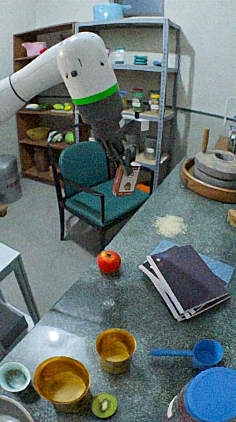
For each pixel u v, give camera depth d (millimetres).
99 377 477
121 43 2193
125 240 893
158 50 2075
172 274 697
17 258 1032
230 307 638
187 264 726
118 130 556
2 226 2350
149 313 636
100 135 562
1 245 1075
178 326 597
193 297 626
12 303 1606
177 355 485
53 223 2422
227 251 842
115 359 517
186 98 2202
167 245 866
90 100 484
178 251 773
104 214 1668
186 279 679
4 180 2547
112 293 694
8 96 576
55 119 3039
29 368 480
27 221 2435
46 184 3093
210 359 503
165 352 488
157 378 474
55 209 2627
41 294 1700
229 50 1765
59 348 537
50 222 2434
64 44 411
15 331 1211
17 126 2862
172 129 2410
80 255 2064
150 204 1096
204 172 1185
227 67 1860
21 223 2404
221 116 2122
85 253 2086
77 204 1868
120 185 674
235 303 648
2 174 2507
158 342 559
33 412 384
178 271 705
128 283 727
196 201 1127
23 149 3070
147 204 1095
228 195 1096
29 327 1304
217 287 649
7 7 1981
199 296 627
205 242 885
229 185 1137
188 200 1132
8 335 1157
